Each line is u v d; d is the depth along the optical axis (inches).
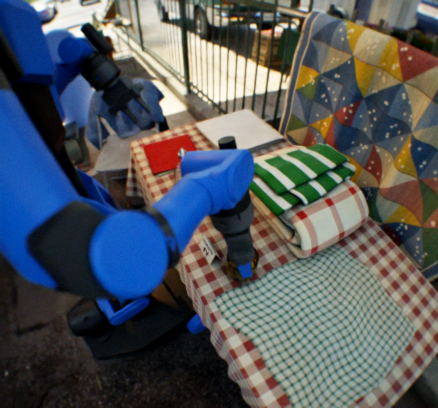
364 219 27.26
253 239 27.74
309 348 20.13
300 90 36.87
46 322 46.06
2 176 5.63
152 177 33.91
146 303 39.90
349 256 26.16
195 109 95.53
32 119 12.28
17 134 6.08
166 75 117.80
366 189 33.64
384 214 30.64
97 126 56.90
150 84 52.50
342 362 19.09
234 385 40.70
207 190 13.56
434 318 20.86
